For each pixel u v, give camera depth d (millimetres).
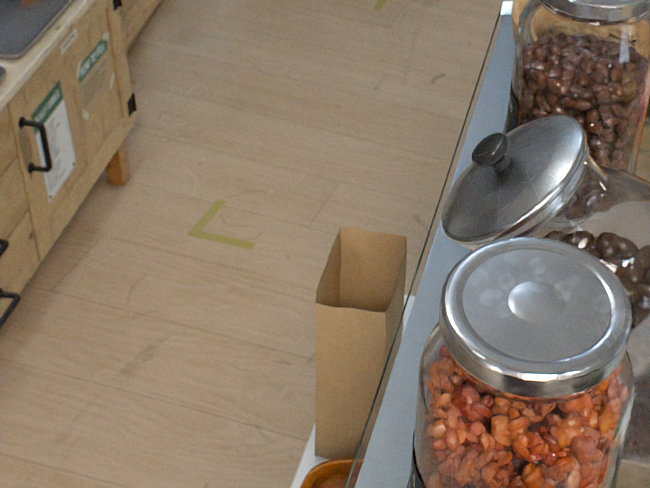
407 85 3278
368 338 1117
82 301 2483
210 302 2510
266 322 2476
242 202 2789
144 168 2861
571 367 499
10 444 2184
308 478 1055
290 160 2941
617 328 521
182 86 3163
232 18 3482
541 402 549
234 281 2568
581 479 554
